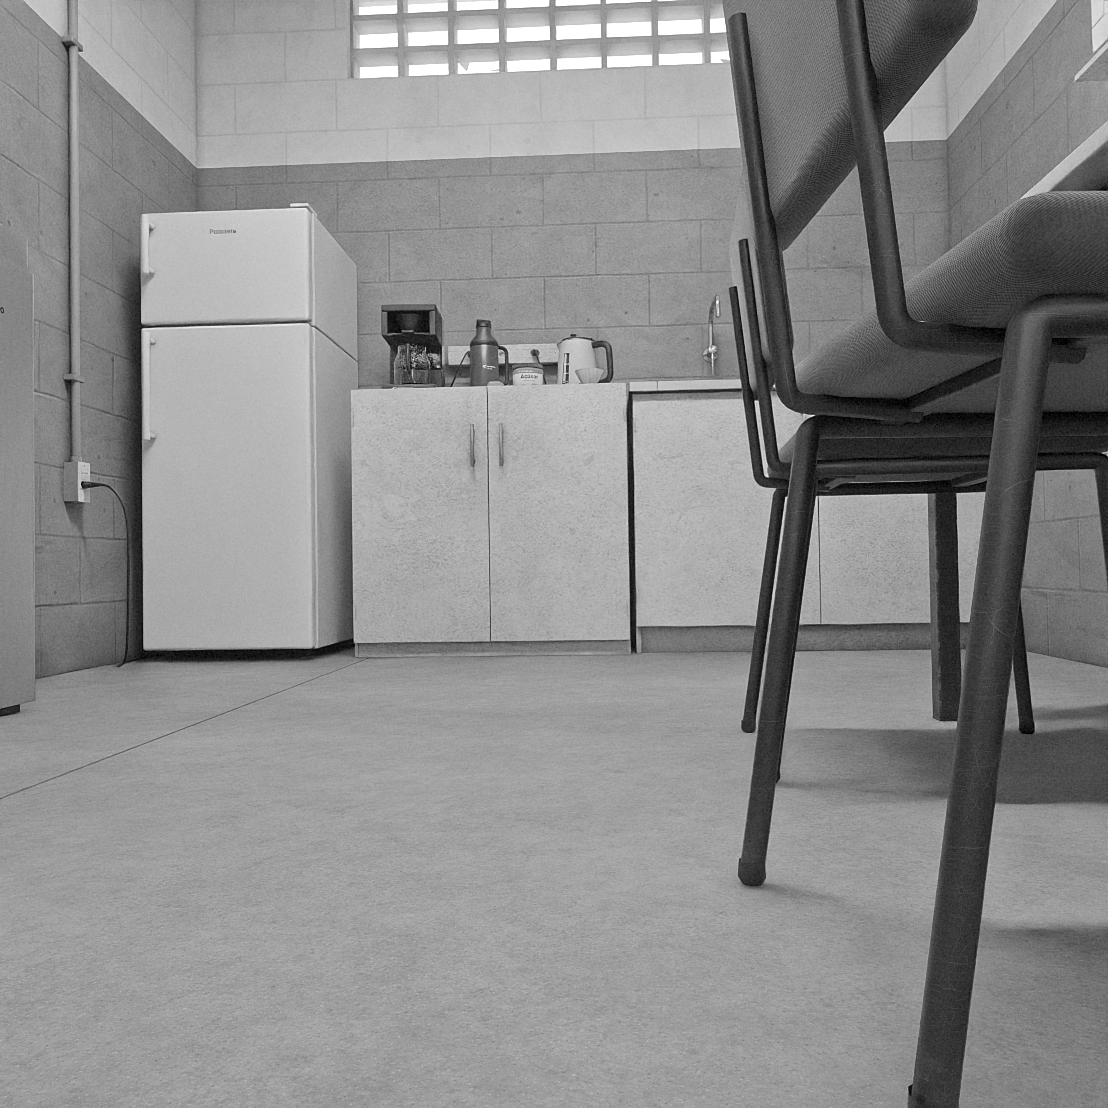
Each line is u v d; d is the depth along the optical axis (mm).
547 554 3074
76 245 2820
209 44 3747
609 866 907
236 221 3049
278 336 3035
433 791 1225
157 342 3055
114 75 3115
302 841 1008
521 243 3666
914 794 1169
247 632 3021
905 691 2100
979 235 503
